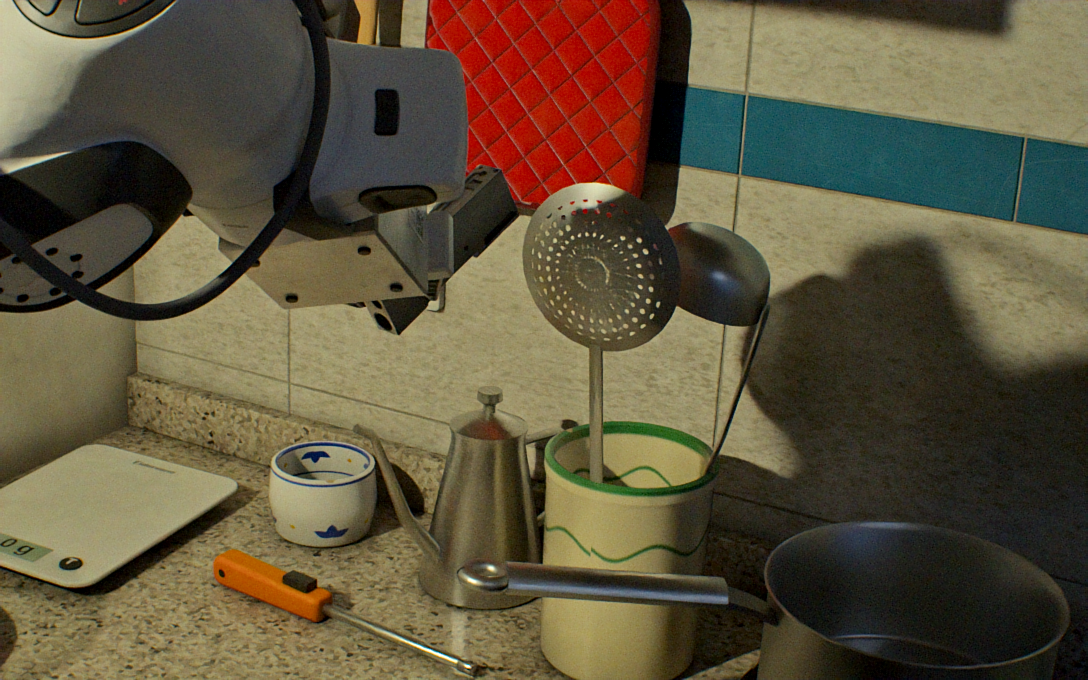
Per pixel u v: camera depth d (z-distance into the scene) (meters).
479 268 1.236
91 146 0.539
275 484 1.232
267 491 1.332
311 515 1.219
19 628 1.087
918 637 1.028
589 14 1.090
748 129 1.097
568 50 1.105
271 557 1.217
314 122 0.594
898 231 1.065
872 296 1.087
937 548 1.005
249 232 0.642
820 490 1.146
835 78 1.057
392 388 1.310
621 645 1.043
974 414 1.074
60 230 0.542
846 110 1.060
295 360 1.353
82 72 0.511
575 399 1.227
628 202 0.921
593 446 0.998
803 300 1.113
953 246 1.049
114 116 0.532
